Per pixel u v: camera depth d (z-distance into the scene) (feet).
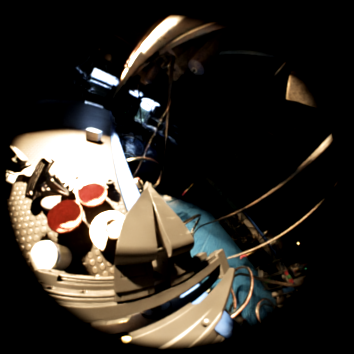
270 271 3.059
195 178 9.875
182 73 0.920
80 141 1.361
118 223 0.793
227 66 2.081
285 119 1.930
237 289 2.130
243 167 5.218
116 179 1.367
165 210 0.198
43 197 0.356
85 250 0.431
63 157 0.821
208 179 8.021
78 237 0.462
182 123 8.873
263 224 7.301
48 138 0.675
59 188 0.390
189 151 15.219
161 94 6.181
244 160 5.617
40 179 0.231
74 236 0.439
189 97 4.318
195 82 3.008
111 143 2.237
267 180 4.387
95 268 0.376
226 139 6.448
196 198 8.562
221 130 6.612
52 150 0.684
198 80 4.694
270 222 6.069
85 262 0.357
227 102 2.858
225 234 6.277
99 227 0.593
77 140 1.308
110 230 0.665
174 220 0.178
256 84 1.937
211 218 7.153
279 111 2.042
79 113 2.585
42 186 0.258
